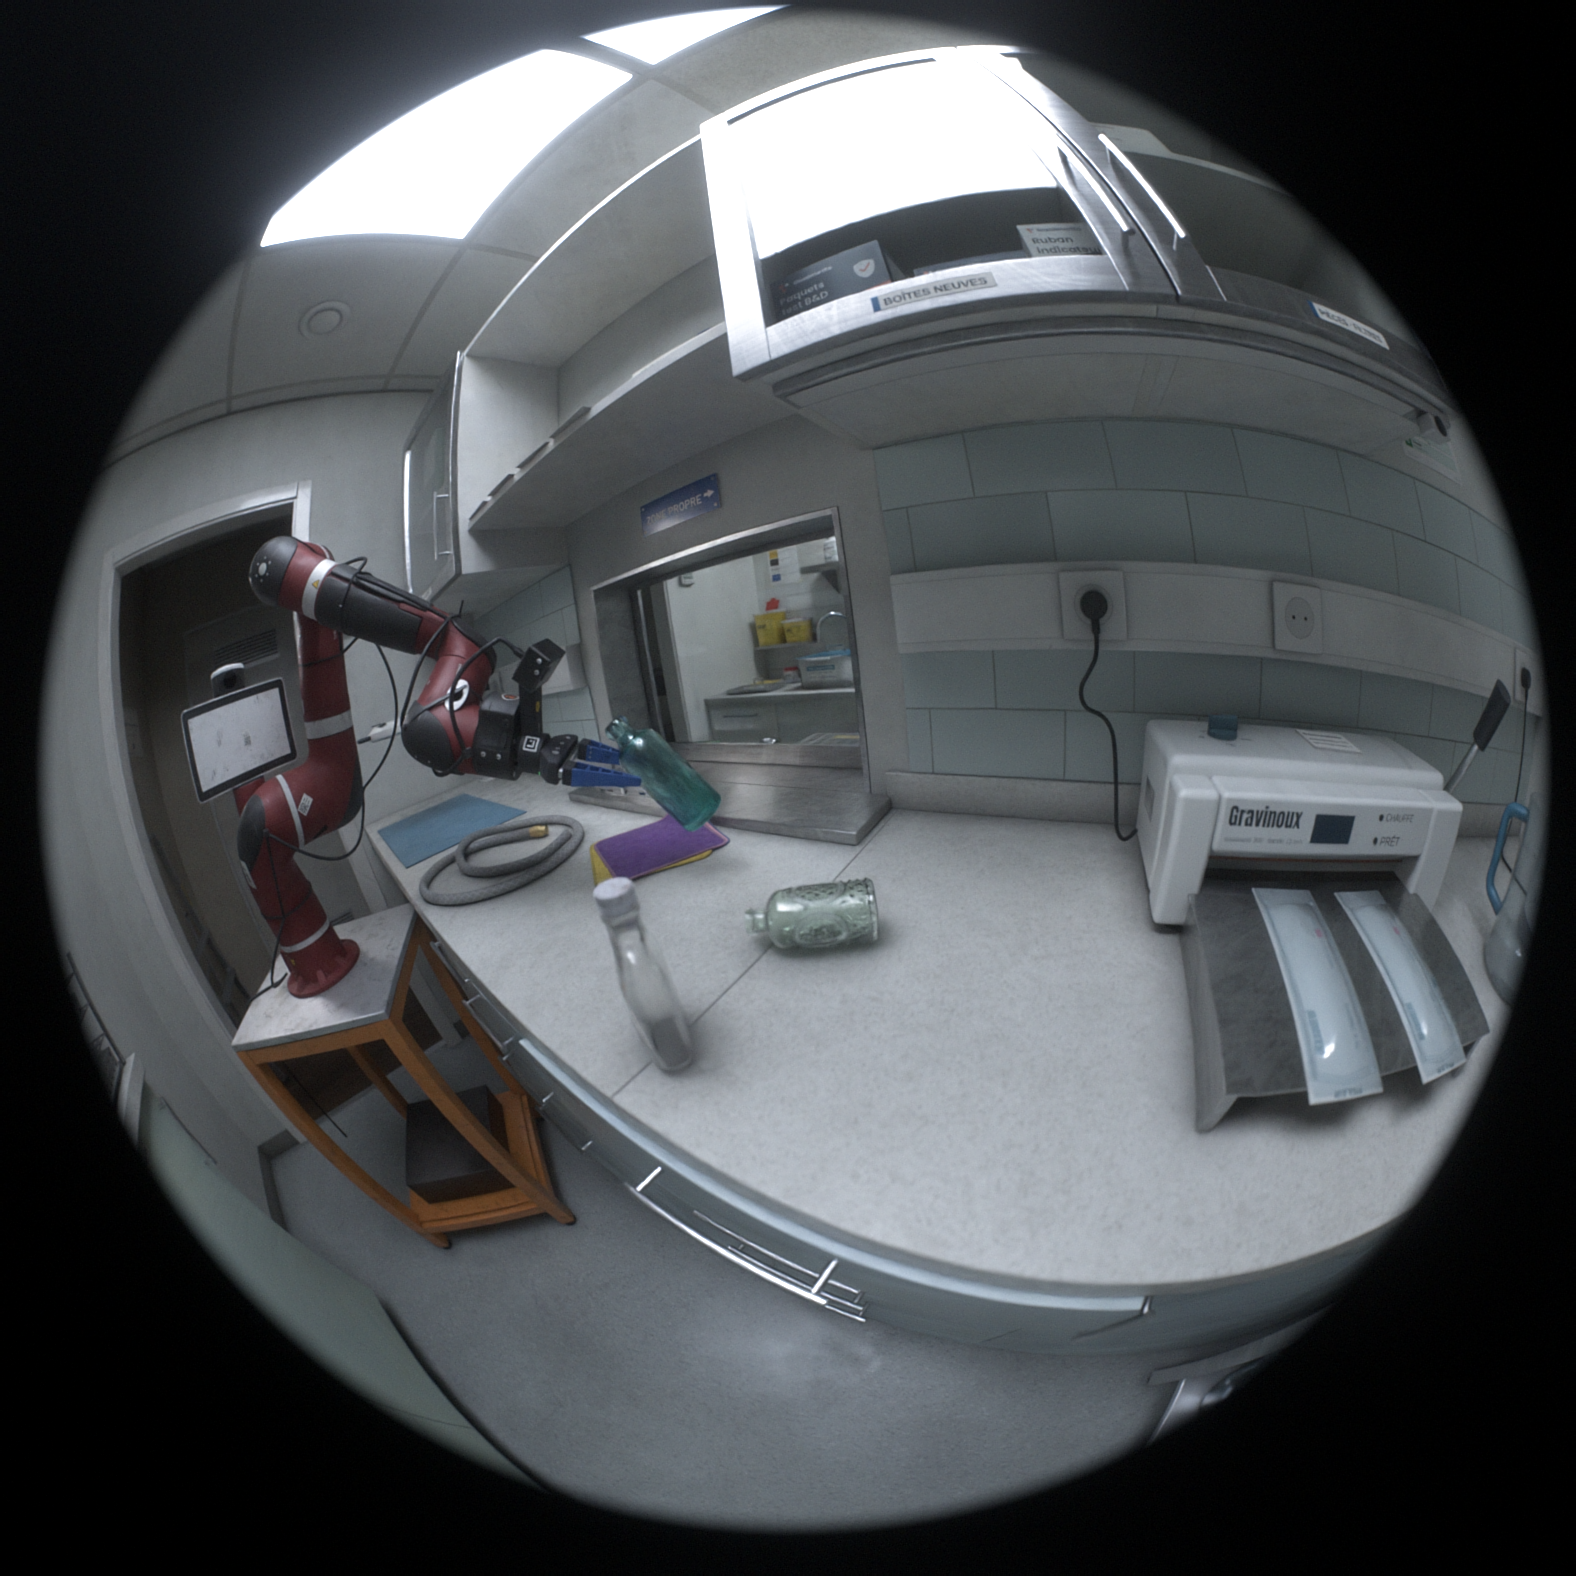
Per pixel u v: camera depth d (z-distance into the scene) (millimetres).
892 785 740
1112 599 450
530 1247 594
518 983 415
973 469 523
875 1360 359
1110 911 400
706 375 459
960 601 563
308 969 478
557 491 743
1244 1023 172
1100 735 551
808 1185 209
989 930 424
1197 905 296
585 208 451
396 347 643
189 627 736
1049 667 564
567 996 398
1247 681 407
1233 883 302
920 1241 159
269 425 466
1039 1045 278
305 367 419
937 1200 184
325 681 517
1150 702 498
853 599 689
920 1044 309
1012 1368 254
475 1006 784
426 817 1060
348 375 609
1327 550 267
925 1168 207
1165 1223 108
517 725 506
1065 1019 293
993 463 505
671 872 640
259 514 591
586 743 579
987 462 509
